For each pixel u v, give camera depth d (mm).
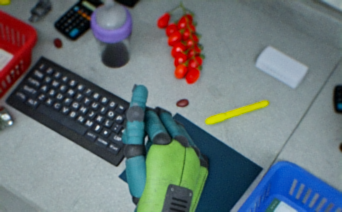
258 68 890
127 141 418
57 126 832
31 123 845
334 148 817
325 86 872
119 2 953
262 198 740
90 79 883
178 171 411
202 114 849
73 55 907
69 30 917
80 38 925
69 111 837
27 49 825
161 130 413
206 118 845
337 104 841
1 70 801
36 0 968
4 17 852
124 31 802
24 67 876
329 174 796
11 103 854
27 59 868
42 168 807
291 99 860
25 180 798
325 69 888
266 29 929
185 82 879
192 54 878
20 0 968
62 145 826
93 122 825
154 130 415
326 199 718
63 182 796
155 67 894
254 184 790
